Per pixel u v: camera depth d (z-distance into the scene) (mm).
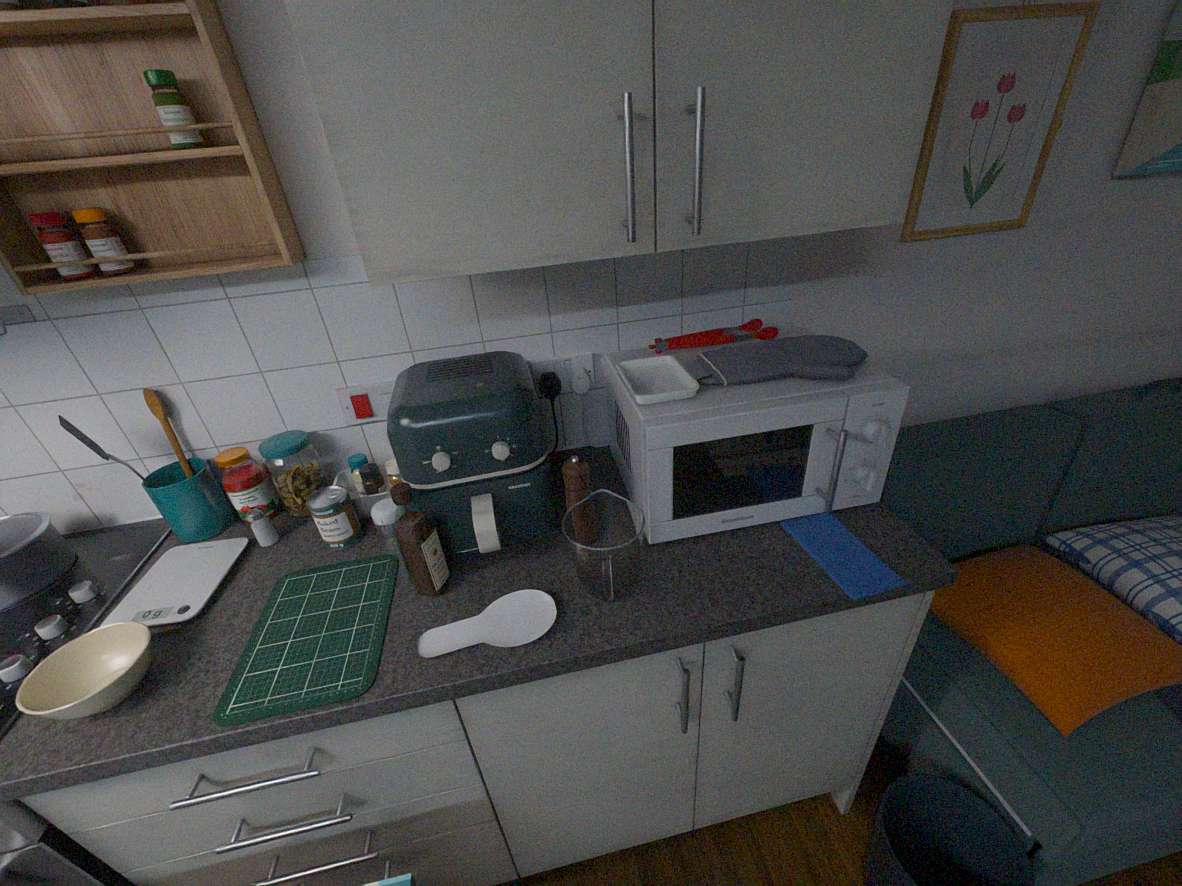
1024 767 991
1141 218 1253
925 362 1344
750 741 1013
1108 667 1025
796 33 633
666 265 1070
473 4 559
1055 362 1435
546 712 831
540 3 570
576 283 1051
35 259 833
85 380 960
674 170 684
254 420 1061
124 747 668
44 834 734
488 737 834
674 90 637
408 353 1055
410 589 876
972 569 1265
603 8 583
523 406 813
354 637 792
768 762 1074
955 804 1091
